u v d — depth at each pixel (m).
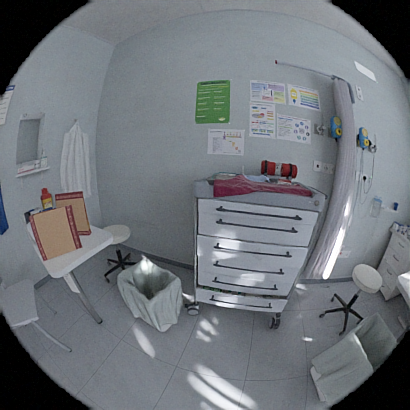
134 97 1.245
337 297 0.908
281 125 1.020
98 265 1.416
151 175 1.430
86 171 1.443
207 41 0.898
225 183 0.739
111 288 1.150
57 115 0.835
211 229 0.797
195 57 0.989
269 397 0.288
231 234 0.776
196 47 0.945
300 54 0.727
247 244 0.749
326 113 0.865
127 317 0.893
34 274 0.677
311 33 0.540
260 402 0.264
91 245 0.606
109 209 1.734
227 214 0.738
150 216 1.565
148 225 1.607
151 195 1.491
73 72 0.737
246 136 1.122
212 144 1.206
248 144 1.136
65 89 0.772
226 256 0.799
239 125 1.110
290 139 1.032
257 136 1.099
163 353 0.659
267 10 0.528
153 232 1.614
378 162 0.779
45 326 0.367
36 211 0.733
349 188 0.829
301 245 0.693
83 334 0.561
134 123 1.327
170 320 0.786
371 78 0.455
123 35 0.879
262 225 0.722
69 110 0.971
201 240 0.810
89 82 1.054
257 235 0.742
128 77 1.186
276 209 0.670
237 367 0.578
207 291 0.880
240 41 0.833
